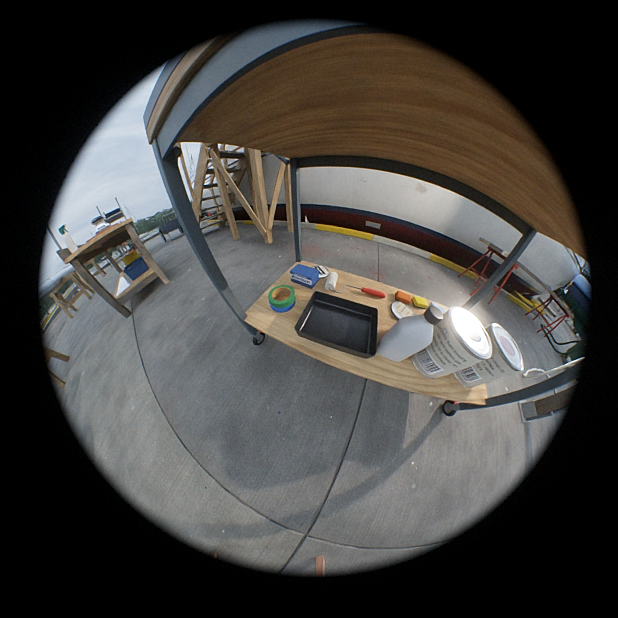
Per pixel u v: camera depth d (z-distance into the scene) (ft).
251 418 1.179
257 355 1.829
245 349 1.880
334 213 6.051
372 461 0.823
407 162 0.769
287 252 4.427
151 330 1.808
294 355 1.876
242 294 2.814
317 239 5.485
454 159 0.368
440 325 0.812
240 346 1.908
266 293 1.750
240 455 0.820
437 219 3.704
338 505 0.461
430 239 4.737
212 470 0.588
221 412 1.154
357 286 1.917
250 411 1.241
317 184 4.826
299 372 1.690
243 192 6.443
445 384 0.834
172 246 6.571
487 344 0.518
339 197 5.038
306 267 1.873
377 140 0.537
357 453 0.918
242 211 8.298
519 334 1.627
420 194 3.346
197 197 4.322
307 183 4.928
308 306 1.459
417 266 4.250
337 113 0.320
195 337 1.907
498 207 0.493
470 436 0.652
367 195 4.433
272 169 4.762
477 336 0.579
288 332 1.327
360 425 1.167
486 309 2.600
